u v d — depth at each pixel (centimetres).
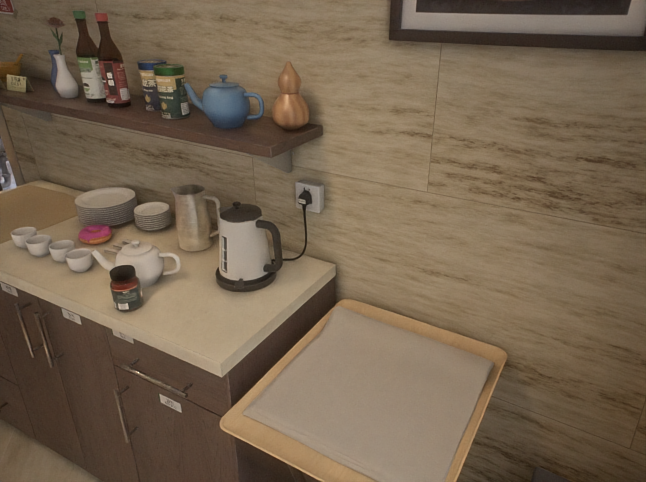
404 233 146.0
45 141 218.0
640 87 105.1
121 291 135.5
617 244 118.7
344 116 141.2
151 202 188.6
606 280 123.0
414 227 143.6
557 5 105.7
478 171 128.1
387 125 135.7
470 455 166.1
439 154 131.5
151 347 136.4
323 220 159.3
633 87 105.7
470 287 142.1
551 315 133.4
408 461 108.7
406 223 144.4
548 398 143.5
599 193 116.3
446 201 135.6
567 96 112.0
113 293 136.4
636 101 106.3
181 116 149.9
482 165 127.0
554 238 125.2
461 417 120.0
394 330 143.7
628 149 110.2
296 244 169.2
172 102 147.3
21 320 159.6
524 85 115.4
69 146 211.0
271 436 115.3
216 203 165.0
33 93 177.8
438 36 118.1
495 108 120.3
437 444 112.9
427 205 138.8
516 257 131.9
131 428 160.3
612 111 109.0
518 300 136.3
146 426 154.9
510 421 153.0
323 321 152.1
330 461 109.5
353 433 115.1
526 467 156.6
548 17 107.2
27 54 200.9
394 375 132.0
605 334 128.3
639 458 136.9
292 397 124.7
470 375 130.5
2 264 162.1
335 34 133.4
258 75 150.6
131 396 152.4
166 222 184.2
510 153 122.5
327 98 141.8
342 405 122.7
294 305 144.7
